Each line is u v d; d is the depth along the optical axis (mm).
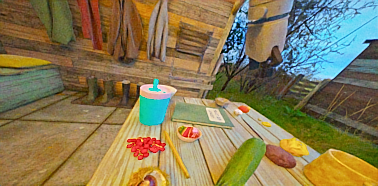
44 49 1230
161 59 1300
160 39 1205
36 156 701
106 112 1263
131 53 1241
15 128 850
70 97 1396
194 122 369
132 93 1694
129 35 1143
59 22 999
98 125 1053
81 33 1199
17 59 1013
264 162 277
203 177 210
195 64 1584
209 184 200
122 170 192
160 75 1596
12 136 788
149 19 1106
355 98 1943
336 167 218
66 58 1307
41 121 961
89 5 1037
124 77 1537
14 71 949
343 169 210
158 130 306
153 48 1252
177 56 1484
